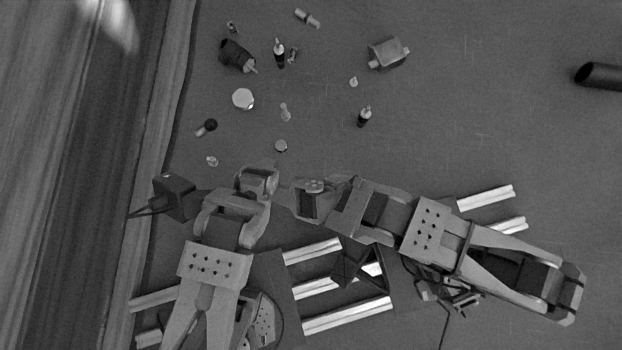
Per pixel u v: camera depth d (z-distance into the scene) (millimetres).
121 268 517
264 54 578
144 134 556
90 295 471
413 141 551
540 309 246
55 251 397
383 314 504
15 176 334
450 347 496
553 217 529
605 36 584
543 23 588
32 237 362
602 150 548
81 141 422
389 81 570
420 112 560
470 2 595
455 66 574
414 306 480
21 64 328
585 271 515
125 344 498
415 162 545
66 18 378
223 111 560
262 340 458
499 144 550
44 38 351
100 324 498
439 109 561
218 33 585
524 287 255
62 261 410
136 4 509
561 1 595
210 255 242
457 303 405
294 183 329
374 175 541
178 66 576
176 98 566
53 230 391
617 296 508
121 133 505
